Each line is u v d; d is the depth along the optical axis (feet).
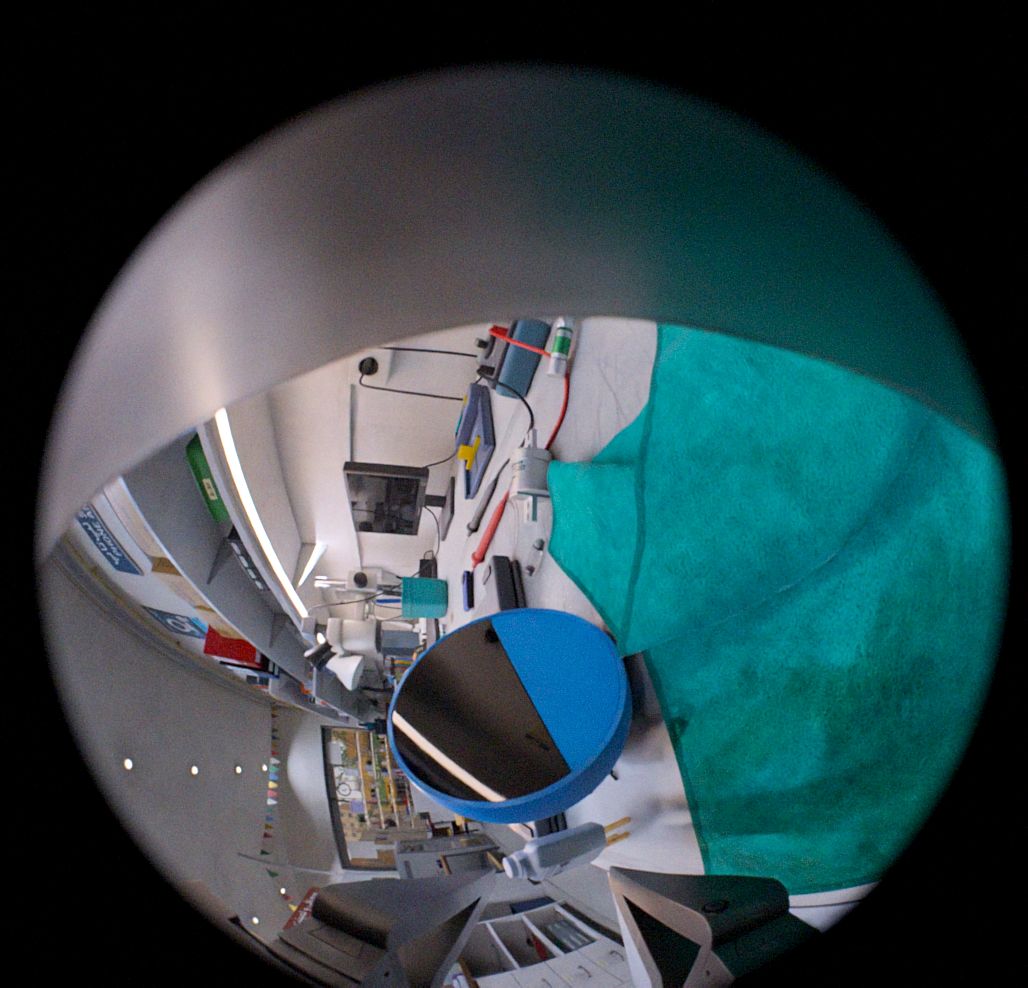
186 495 1.432
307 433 1.696
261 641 3.066
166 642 4.352
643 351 0.398
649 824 0.290
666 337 0.330
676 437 0.287
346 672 2.859
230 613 2.290
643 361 0.400
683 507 0.276
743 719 0.216
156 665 4.055
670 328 0.322
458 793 0.252
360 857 9.870
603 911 2.533
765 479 0.196
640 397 0.414
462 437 1.481
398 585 2.467
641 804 0.318
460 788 0.258
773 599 0.214
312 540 2.594
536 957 2.042
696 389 0.267
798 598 0.188
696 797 0.233
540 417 0.766
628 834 0.309
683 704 0.294
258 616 3.050
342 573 3.148
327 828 10.209
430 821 12.237
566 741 0.290
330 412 1.634
